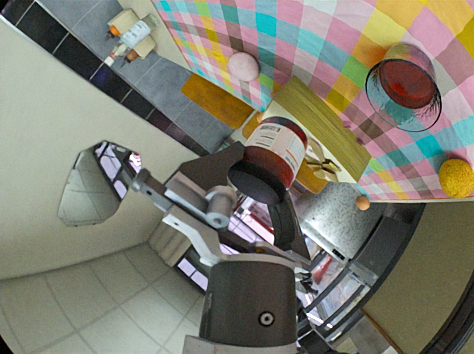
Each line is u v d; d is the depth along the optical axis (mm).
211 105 814
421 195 216
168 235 2225
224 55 358
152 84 795
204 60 448
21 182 283
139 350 669
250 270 74
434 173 156
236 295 65
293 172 155
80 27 233
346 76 188
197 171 90
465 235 303
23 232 311
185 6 230
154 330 1000
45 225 503
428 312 269
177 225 78
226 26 248
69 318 412
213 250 80
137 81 694
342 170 294
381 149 247
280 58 254
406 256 741
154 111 959
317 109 274
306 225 1374
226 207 78
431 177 167
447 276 300
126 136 889
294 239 139
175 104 1081
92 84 473
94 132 651
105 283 1055
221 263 83
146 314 1123
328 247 1303
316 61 206
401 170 233
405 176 232
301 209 1551
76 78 382
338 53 164
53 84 289
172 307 1471
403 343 254
